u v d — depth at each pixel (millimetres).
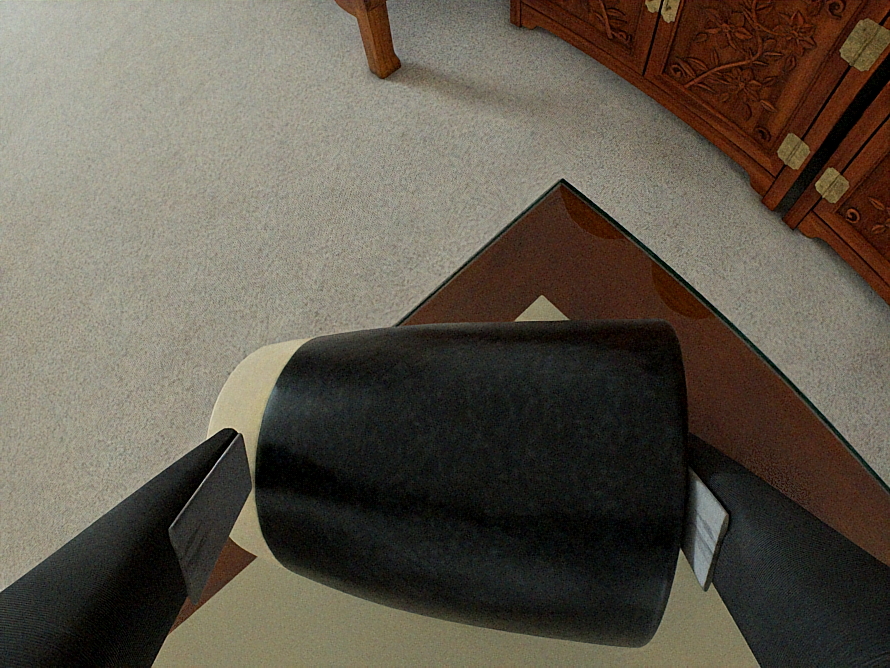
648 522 87
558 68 1365
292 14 1528
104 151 1408
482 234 1210
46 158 1434
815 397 1028
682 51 1066
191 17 1585
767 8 809
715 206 1196
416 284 1182
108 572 63
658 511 87
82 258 1285
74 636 52
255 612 217
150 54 1540
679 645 199
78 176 1387
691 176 1227
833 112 846
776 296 1111
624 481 90
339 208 1261
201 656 211
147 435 1112
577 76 1352
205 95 1436
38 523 1055
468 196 1246
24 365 1195
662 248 1169
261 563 225
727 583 74
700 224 1183
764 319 1096
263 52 1475
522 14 1374
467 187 1254
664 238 1177
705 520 82
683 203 1204
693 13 961
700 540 83
